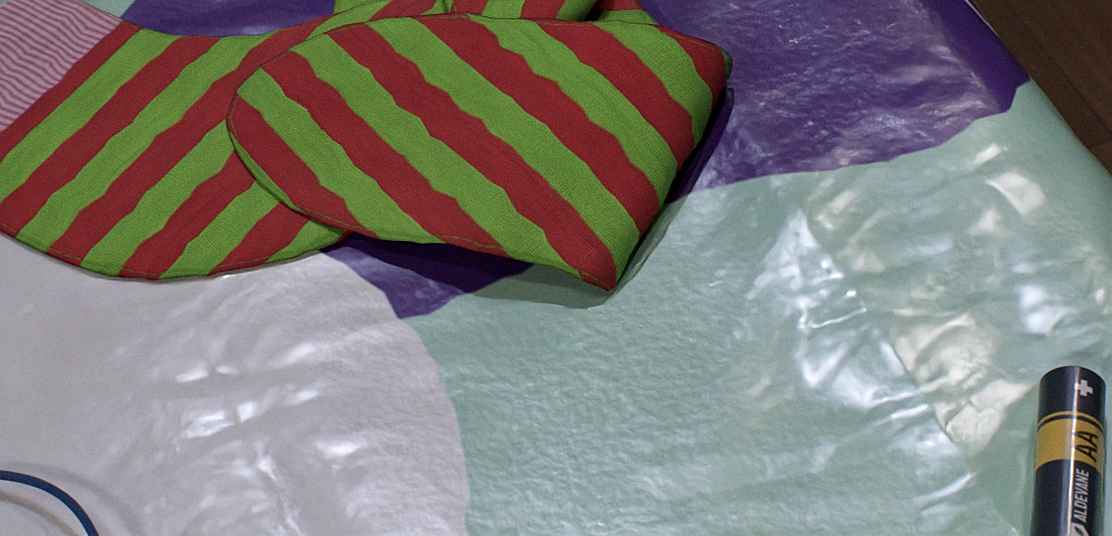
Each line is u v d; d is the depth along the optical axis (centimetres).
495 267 64.8
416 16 68.7
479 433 61.8
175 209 65.8
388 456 61.4
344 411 62.2
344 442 61.6
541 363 63.0
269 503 60.8
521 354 63.2
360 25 68.9
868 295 63.5
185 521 60.5
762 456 61.2
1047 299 63.2
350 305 64.1
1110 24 193.1
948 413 61.5
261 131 67.0
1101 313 62.8
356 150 66.5
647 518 60.3
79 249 65.2
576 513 60.4
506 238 63.9
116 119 67.7
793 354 62.9
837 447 61.3
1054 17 193.7
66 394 62.8
